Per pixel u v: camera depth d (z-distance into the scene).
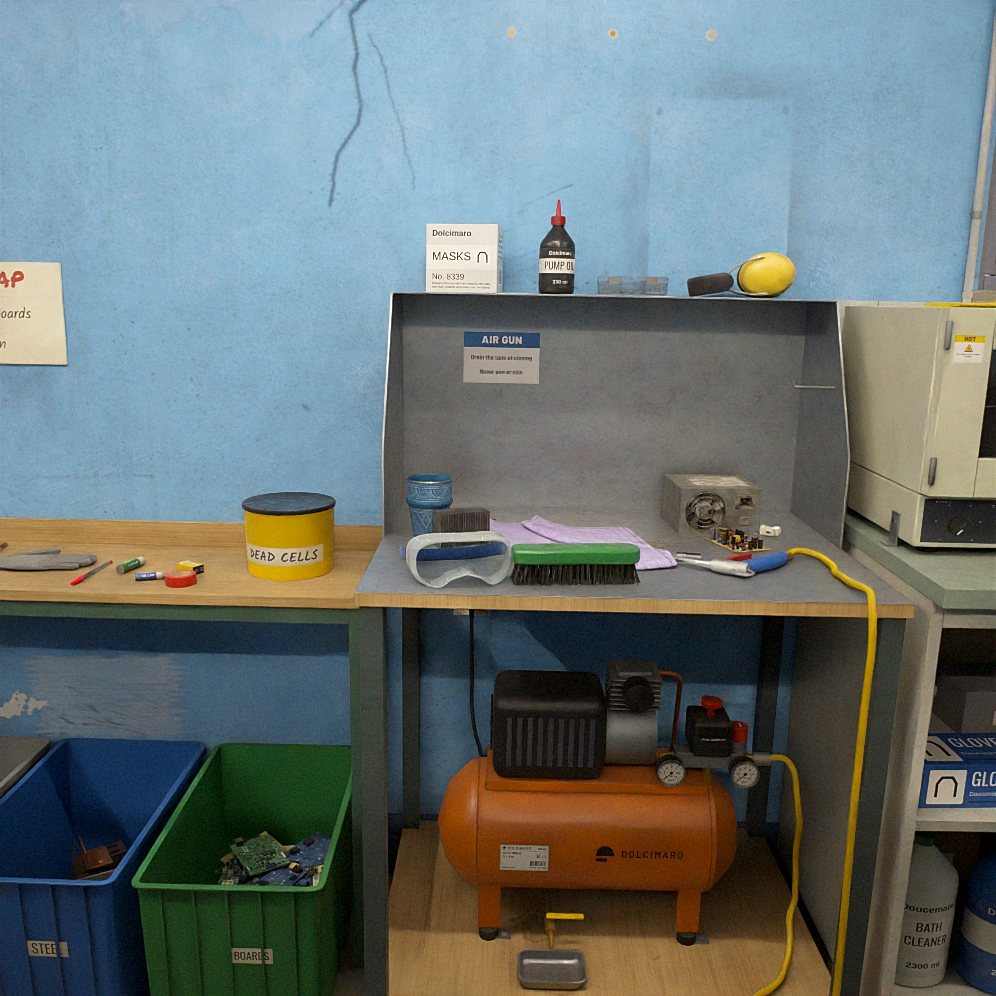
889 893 1.443
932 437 1.385
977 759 1.456
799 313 1.799
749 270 1.653
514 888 1.813
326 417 1.870
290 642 1.974
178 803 1.811
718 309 1.800
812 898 1.796
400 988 1.541
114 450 1.892
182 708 2.010
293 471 1.895
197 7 1.711
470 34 1.714
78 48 1.730
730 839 1.634
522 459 1.869
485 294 1.648
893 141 1.741
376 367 1.847
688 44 1.711
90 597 1.612
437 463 1.874
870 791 1.382
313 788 1.970
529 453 1.867
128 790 1.978
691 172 1.759
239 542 1.914
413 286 1.813
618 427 1.852
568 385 1.836
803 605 1.311
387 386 1.607
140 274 1.816
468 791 1.649
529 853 1.607
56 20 1.720
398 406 1.778
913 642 1.383
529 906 1.759
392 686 1.991
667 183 1.764
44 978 1.531
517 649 1.968
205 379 1.858
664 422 1.849
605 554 1.354
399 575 1.400
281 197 1.781
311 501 1.748
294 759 1.958
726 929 1.702
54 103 1.751
